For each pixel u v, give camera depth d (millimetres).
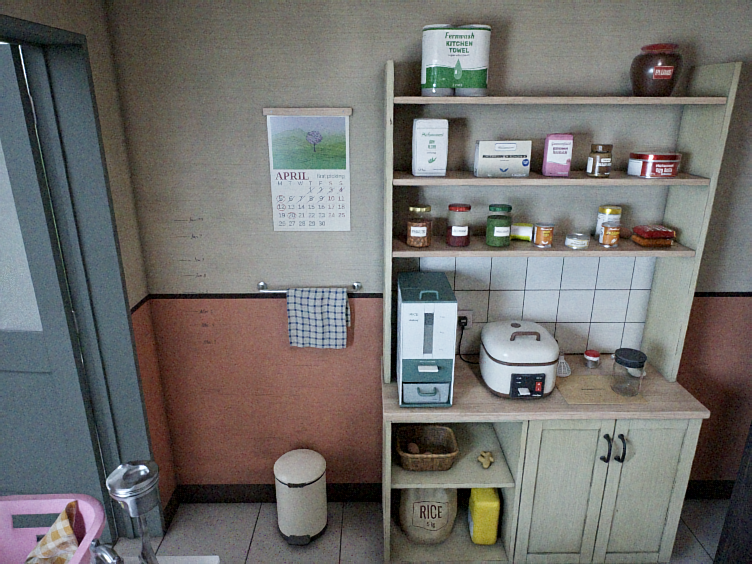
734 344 2314
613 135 2019
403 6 1865
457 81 1765
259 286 2190
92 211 1875
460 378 2103
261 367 2320
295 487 2190
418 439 2214
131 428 2167
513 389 1908
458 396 1972
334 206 2088
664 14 1885
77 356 2030
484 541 2173
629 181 1822
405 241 2034
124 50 1899
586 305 2237
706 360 2338
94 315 2004
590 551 2097
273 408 2388
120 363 2071
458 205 1940
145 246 2135
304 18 1874
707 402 2408
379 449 2467
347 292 2141
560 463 1968
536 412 1871
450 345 1810
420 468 2053
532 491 1998
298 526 2285
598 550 2096
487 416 1870
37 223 1845
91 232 1900
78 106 1760
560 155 1845
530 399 1953
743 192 2097
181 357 2299
